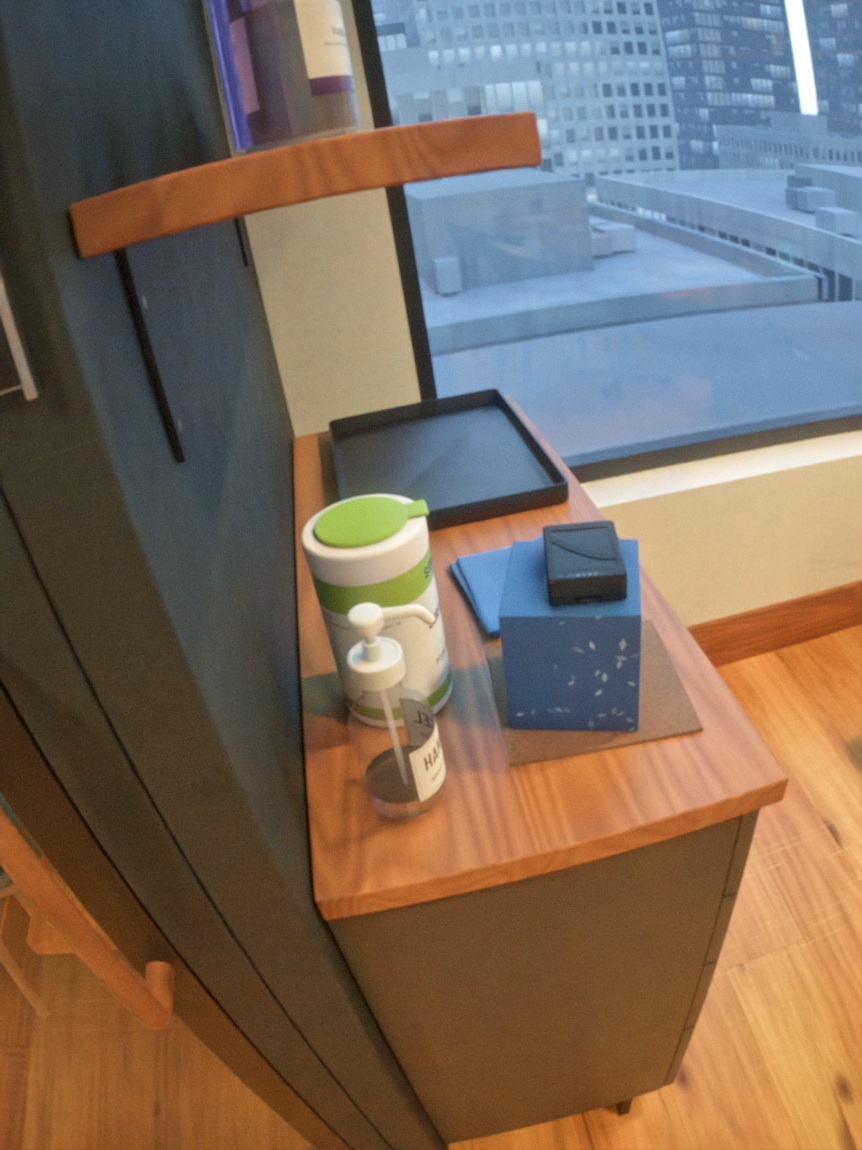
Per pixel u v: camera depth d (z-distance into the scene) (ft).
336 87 1.170
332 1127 2.579
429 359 5.187
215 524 1.781
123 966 1.497
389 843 1.973
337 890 1.866
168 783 1.422
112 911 1.625
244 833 1.525
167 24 2.105
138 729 1.343
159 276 1.620
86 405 1.034
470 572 2.919
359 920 1.966
